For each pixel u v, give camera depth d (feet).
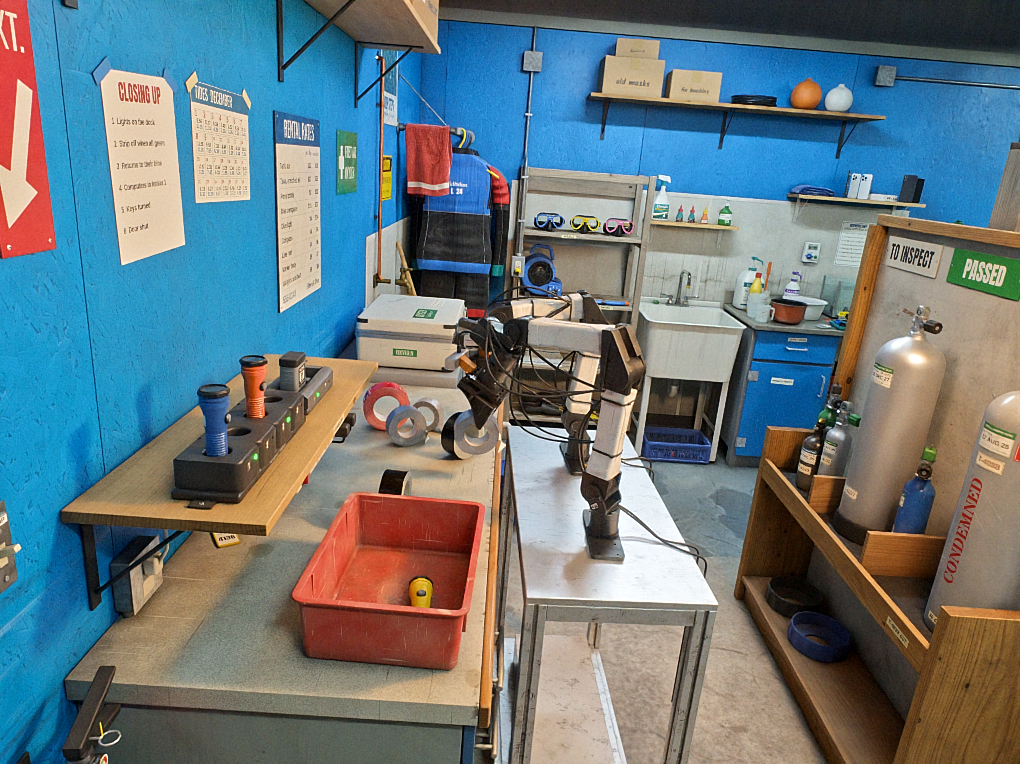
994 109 13.681
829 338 13.030
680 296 14.822
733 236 14.437
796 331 12.902
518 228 13.036
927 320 6.503
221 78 4.490
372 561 4.344
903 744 5.585
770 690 7.847
